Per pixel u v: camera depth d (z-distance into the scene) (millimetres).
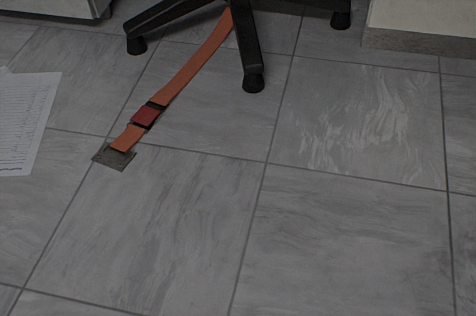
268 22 1105
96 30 1108
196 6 1028
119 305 670
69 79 995
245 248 722
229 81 974
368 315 648
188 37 1078
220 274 695
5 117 924
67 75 1004
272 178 807
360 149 843
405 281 678
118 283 691
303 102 926
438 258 700
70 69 1017
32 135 892
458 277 680
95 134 889
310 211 761
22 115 927
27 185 815
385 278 682
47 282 696
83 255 723
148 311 662
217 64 1011
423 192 778
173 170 826
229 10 1097
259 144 858
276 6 1147
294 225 745
